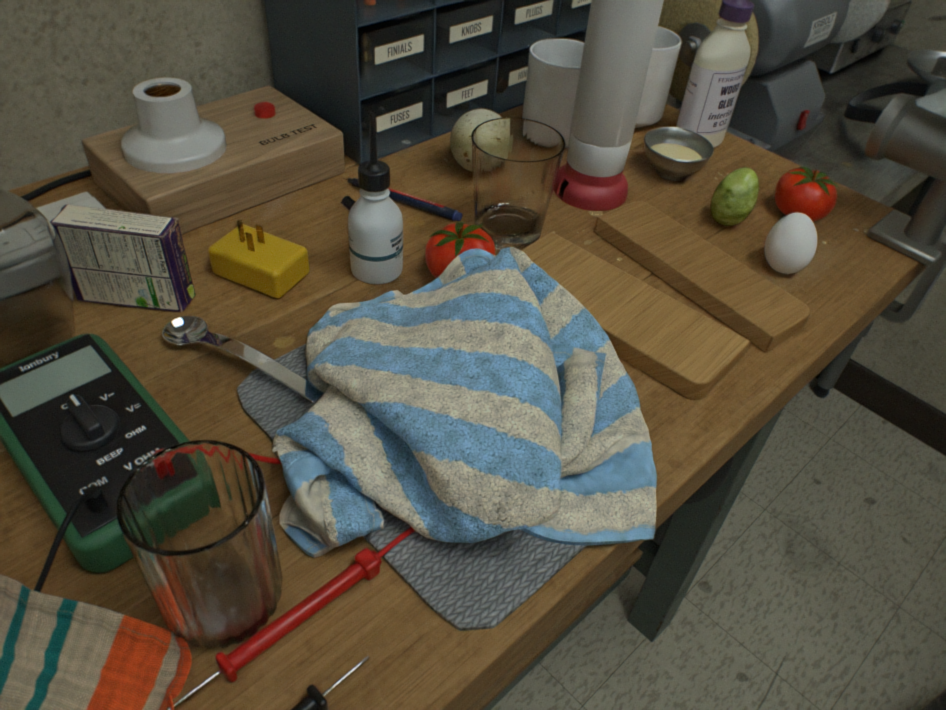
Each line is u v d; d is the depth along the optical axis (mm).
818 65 1286
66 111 695
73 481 423
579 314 545
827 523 1583
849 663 1359
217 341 539
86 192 630
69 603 374
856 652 1375
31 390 469
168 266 549
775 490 1637
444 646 404
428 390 448
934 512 1625
